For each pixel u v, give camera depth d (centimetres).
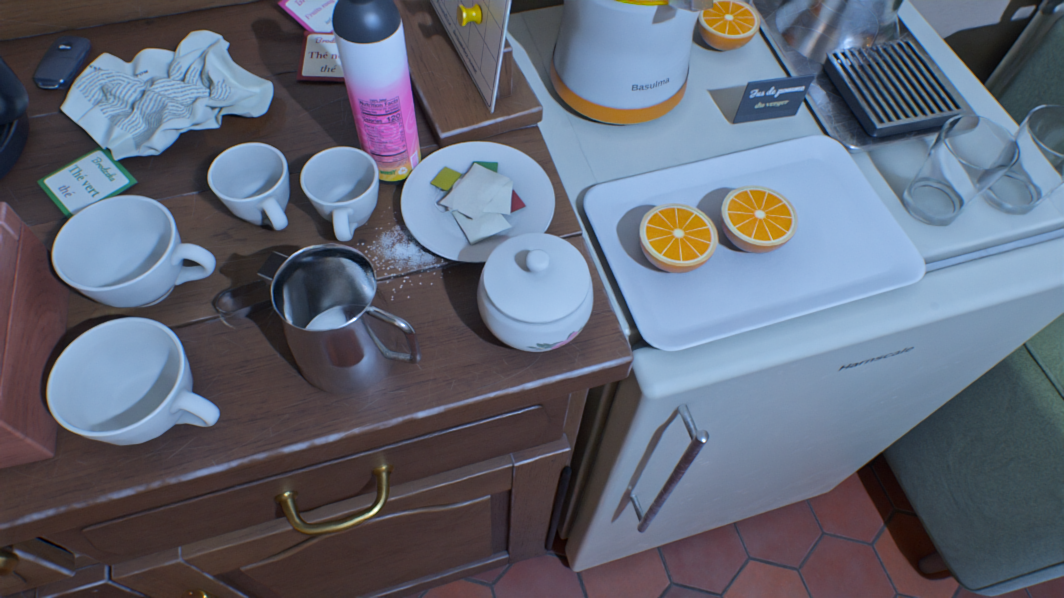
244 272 63.8
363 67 57.1
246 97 72.7
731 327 67.1
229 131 72.3
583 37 73.7
